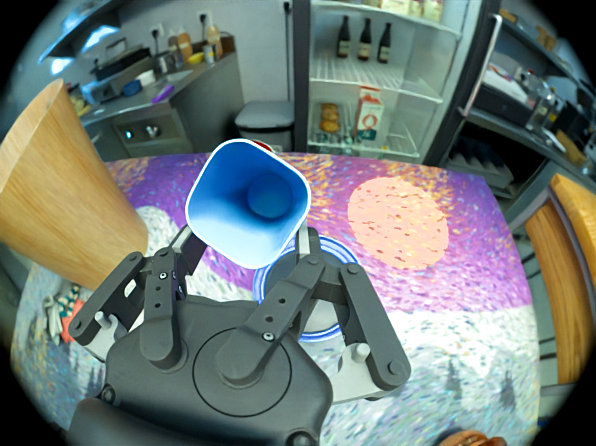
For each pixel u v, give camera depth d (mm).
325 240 373
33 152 106
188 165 532
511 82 479
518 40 462
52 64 648
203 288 343
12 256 1032
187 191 476
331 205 446
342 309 96
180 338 58
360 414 223
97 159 244
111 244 276
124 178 520
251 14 759
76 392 175
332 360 277
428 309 313
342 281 90
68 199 178
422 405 217
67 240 188
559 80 468
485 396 196
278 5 717
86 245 224
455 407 200
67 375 189
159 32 767
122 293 75
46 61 588
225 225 147
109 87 614
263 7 726
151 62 785
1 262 935
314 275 90
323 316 314
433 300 321
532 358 205
